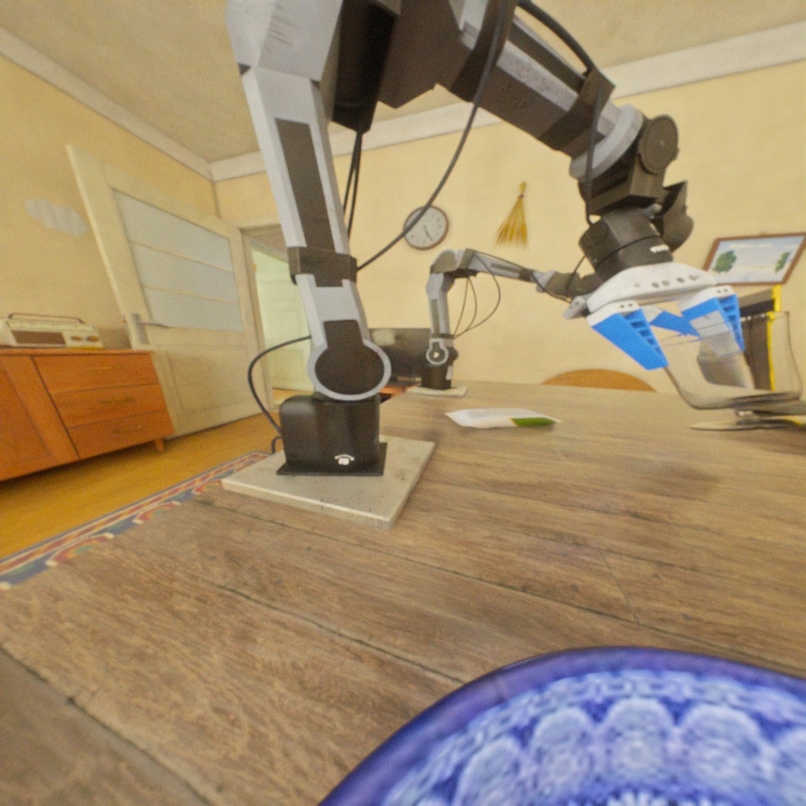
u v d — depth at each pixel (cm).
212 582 13.1
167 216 158.0
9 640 10.3
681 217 26.2
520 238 149.9
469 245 158.8
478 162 144.3
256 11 12.2
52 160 127.2
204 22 102.6
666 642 11.1
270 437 187.6
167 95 133.9
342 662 10.0
